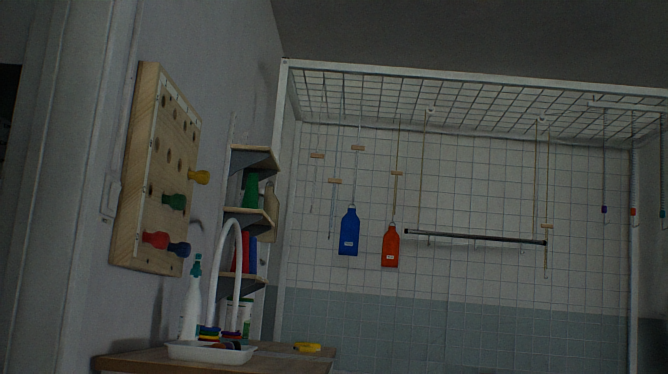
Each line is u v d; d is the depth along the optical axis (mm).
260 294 3043
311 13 3567
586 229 4060
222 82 2512
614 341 3930
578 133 3967
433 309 3924
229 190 2821
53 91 1355
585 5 3197
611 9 3210
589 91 3204
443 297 4004
